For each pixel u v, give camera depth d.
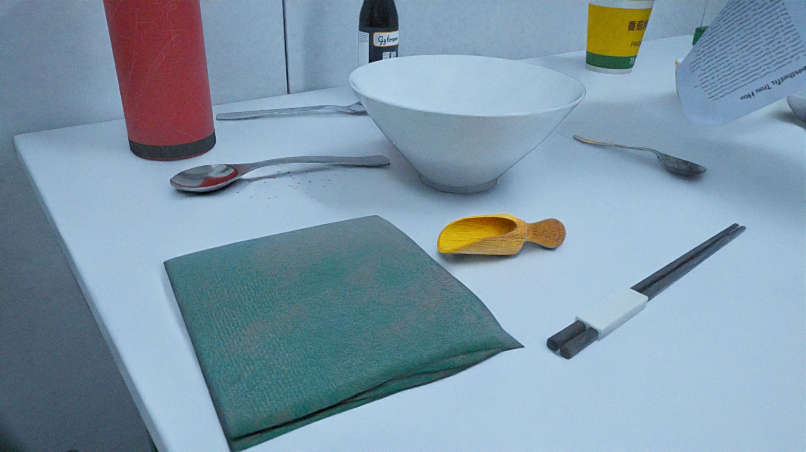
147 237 0.417
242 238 0.420
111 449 0.805
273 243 0.397
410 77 0.557
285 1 0.709
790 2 0.612
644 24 0.868
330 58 0.773
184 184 0.486
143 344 0.316
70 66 0.603
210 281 0.353
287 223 0.442
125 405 0.791
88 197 0.471
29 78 0.586
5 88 0.578
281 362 0.299
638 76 0.891
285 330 0.321
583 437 0.268
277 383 0.285
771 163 0.583
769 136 0.658
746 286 0.384
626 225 0.456
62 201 0.463
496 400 0.287
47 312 0.684
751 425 0.278
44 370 0.708
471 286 0.375
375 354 0.305
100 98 0.631
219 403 0.275
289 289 0.352
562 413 0.281
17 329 0.671
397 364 0.299
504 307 0.356
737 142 0.636
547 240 0.409
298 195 0.486
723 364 0.316
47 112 0.607
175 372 0.298
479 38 0.911
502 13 0.919
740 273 0.398
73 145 0.570
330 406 0.279
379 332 0.322
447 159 0.454
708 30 0.686
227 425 0.263
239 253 0.383
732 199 0.505
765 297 0.374
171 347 0.315
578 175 0.542
